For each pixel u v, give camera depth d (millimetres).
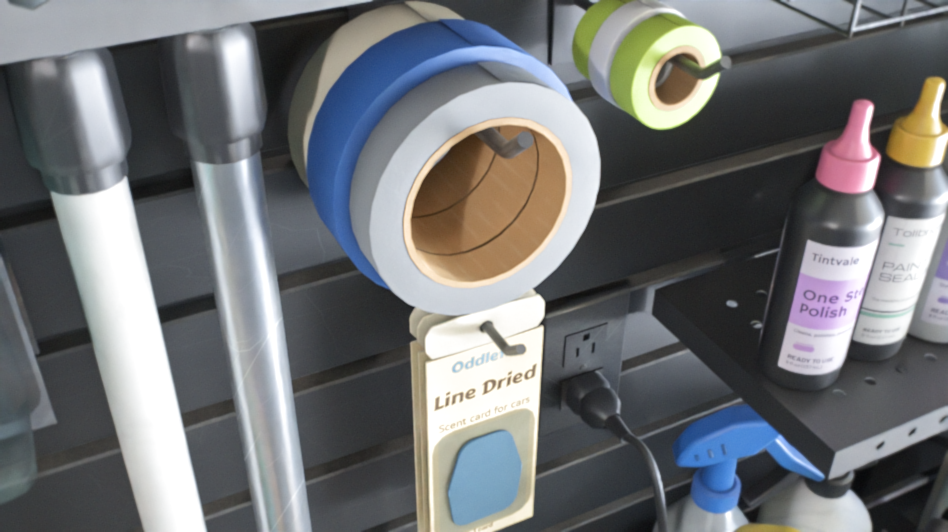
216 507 634
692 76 469
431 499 619
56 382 526
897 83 705
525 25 540
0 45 141
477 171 509
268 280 448
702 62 485
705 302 685
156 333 441
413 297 441
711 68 453
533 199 471
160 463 471
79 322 513
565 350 684
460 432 597
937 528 659
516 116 416
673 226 678
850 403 604
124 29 147
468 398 585
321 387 613
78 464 561
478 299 459
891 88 705
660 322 703
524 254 462
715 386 801
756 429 711
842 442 577
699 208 680
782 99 661
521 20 537
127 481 582
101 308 418
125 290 416
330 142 427
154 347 441
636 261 680
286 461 508
